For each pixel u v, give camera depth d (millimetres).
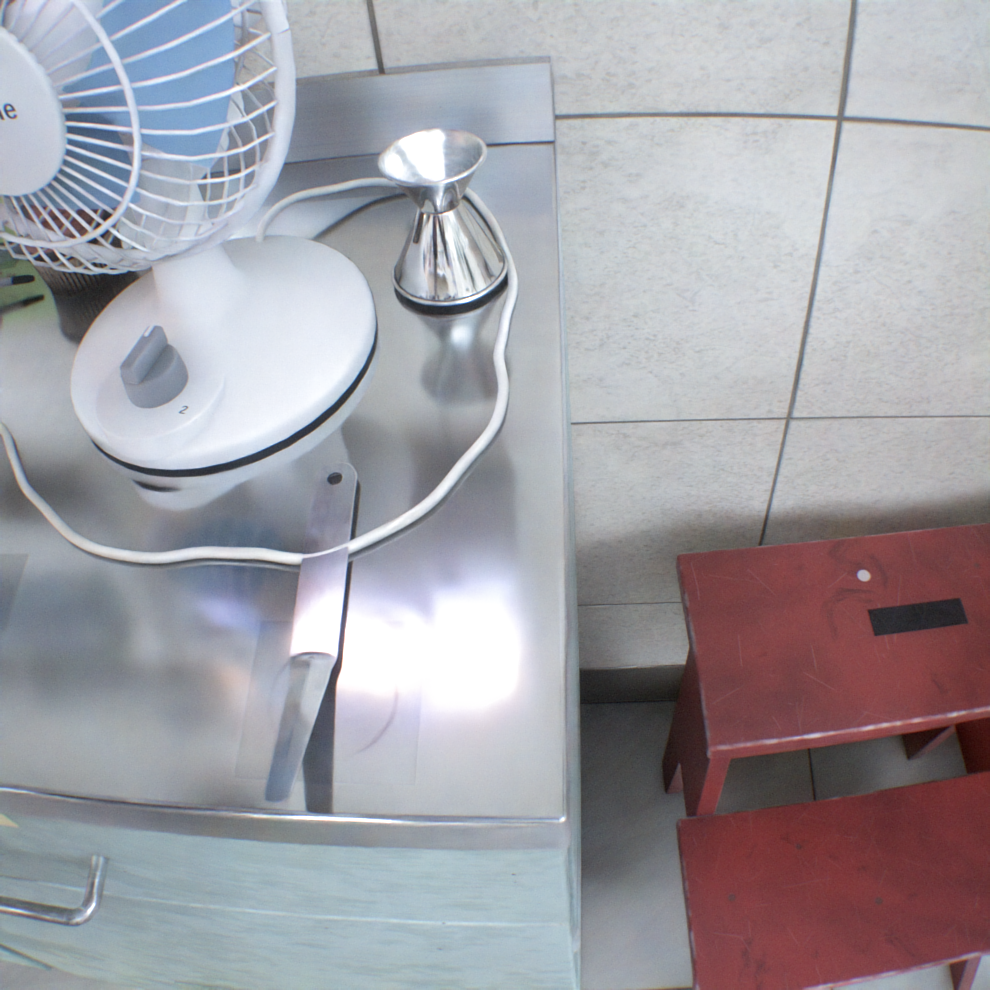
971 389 758
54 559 402
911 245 643
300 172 585
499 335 458
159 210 388
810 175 603
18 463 438
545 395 436
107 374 443
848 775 1147
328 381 435
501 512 396
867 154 584
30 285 544
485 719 338
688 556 791
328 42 538
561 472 408
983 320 694
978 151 570
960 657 702
